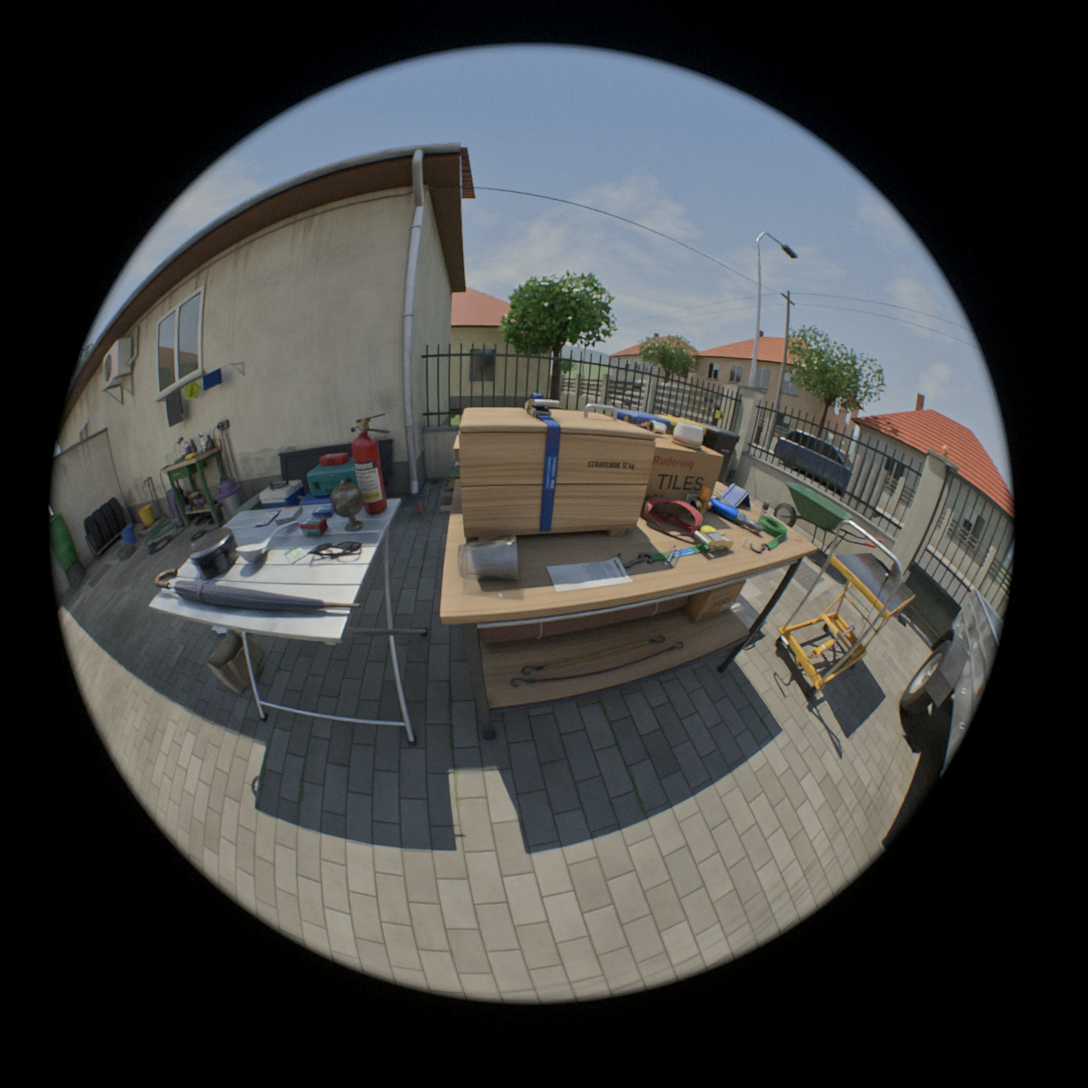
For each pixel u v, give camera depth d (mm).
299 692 769
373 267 1430
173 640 601
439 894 251
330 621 410
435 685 969
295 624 382
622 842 438
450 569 494
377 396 2061
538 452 493
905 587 520
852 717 524
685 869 290
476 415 549
